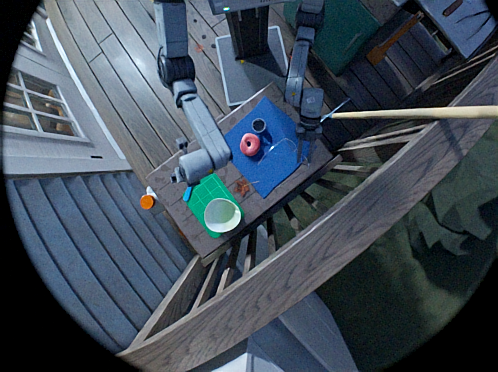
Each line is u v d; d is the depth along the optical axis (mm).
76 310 559
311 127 714
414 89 1459
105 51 1580
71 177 948
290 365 1415
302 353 1717
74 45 1586
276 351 1426
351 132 1531
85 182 1021
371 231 550
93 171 1115
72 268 666
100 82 1558
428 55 1597
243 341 606
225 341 522
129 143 1518
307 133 720
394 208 555
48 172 827
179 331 524
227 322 527
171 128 1528
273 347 1437
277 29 1340
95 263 773
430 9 692
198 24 1599
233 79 1310
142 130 1526
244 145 954
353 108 1547
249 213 953
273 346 1446
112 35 1592
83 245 779
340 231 550
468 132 575
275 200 958
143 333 669
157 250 1169
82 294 632
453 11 681
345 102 1258
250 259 910
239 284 539
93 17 1608
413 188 560
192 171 498
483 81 589
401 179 562
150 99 1547
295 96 692
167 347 518
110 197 1110
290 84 706
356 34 967
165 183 963
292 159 974
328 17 1117
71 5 1621
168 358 515
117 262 877
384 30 1018
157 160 1508
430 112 591
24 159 737
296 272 540
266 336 1474
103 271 780
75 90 1490
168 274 1114
